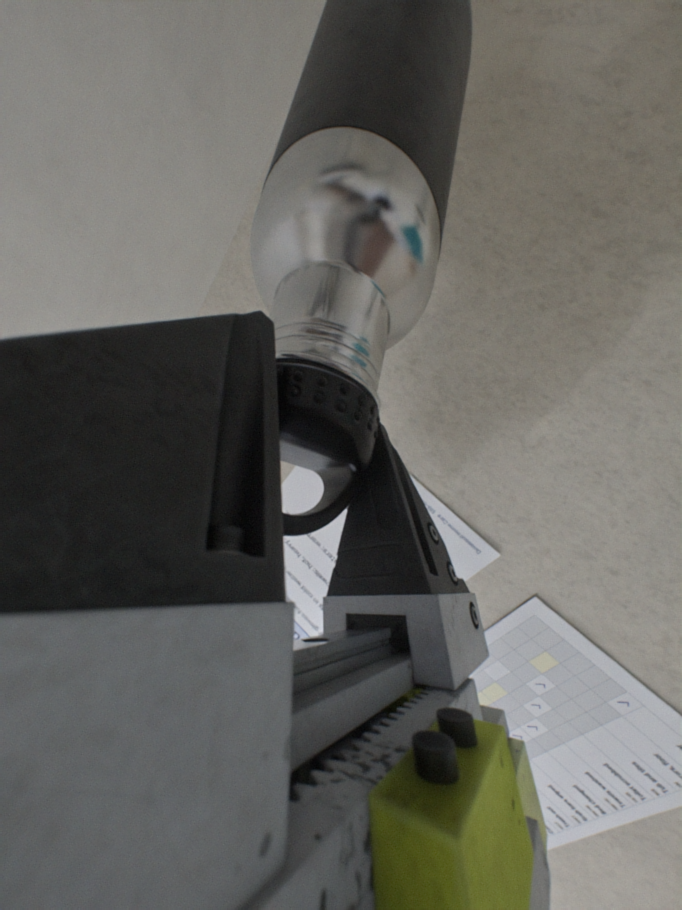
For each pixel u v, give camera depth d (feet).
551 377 0.706
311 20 0.704
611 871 0.858
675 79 0.560
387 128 0.227
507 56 0.635
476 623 0.279
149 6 0.513
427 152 0.248
